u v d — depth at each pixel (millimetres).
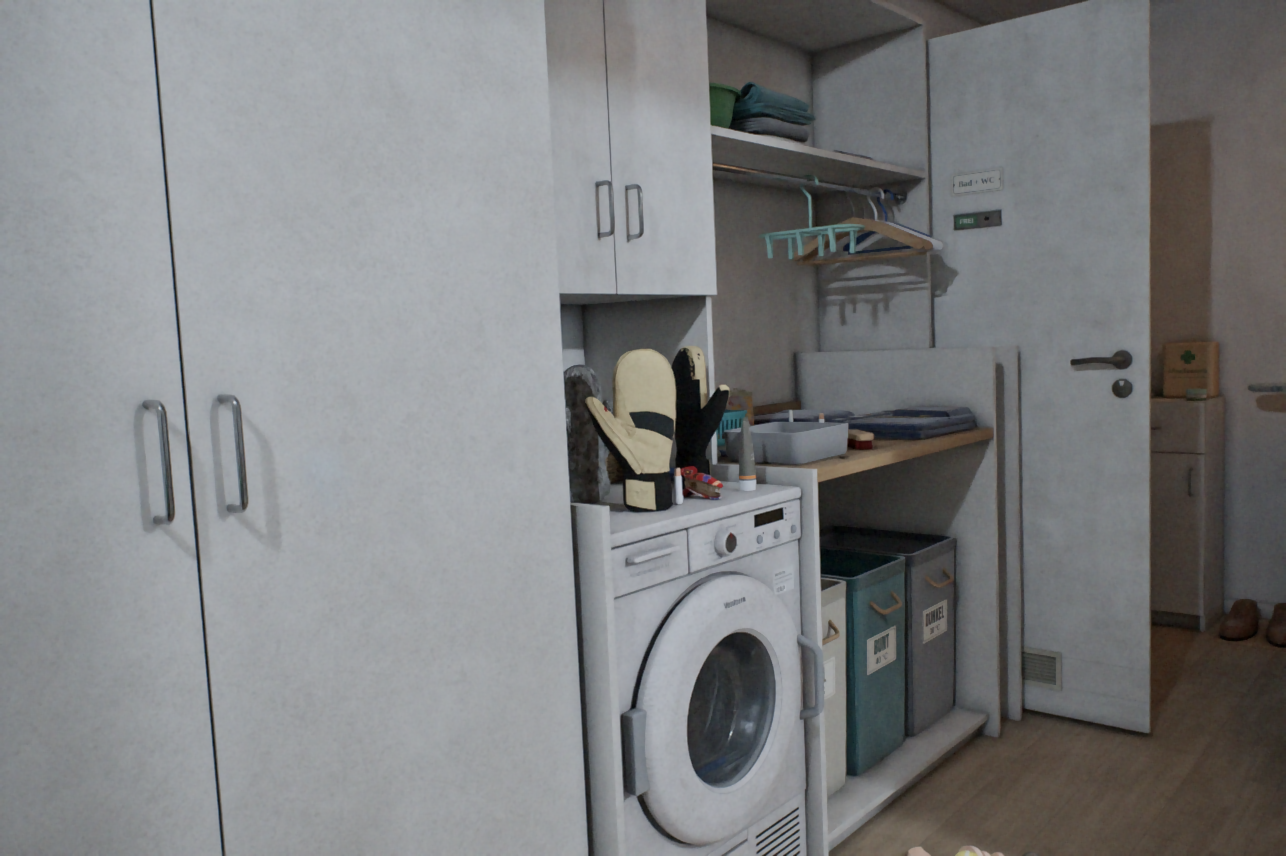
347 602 1307
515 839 1537
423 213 1382
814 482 2084
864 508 3069
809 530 2096
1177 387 3886
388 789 1361
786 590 2079
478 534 1468
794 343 3179
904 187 3047
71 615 1057
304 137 1245
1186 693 3134
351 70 1292
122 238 1087
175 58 1124
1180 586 3755
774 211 3078
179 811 1148
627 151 1982
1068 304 2844
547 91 1550
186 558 1147
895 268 3092
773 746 1974
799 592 2118
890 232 2770
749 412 2803
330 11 1268
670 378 1856
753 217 2995
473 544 1462
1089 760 2687
